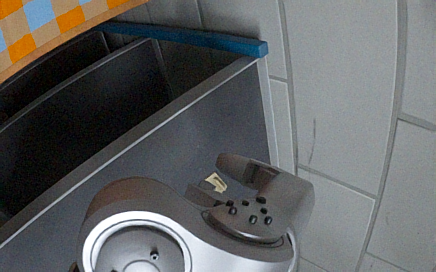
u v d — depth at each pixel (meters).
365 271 0.786
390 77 0.455
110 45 1.152
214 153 0.574
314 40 0.527
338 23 0.473
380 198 0.611
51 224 0.372
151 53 0.816
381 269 0.726
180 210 0.127
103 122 0.775
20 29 0.266
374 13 0.414
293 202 0.201
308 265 1.008
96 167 0.388
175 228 0.121
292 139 0.721
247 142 0.636
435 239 0.529
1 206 0.538
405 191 0.545
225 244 0.125
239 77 0.558
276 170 0.275
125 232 0.112
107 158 0.399
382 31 0.422
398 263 0.660
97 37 1.029
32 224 0.348
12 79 0.837
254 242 0.134
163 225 0.119
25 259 0.346
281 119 0.707
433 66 0.383
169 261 0.115
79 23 0.318
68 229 0.395
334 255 0.857
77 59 0.974
